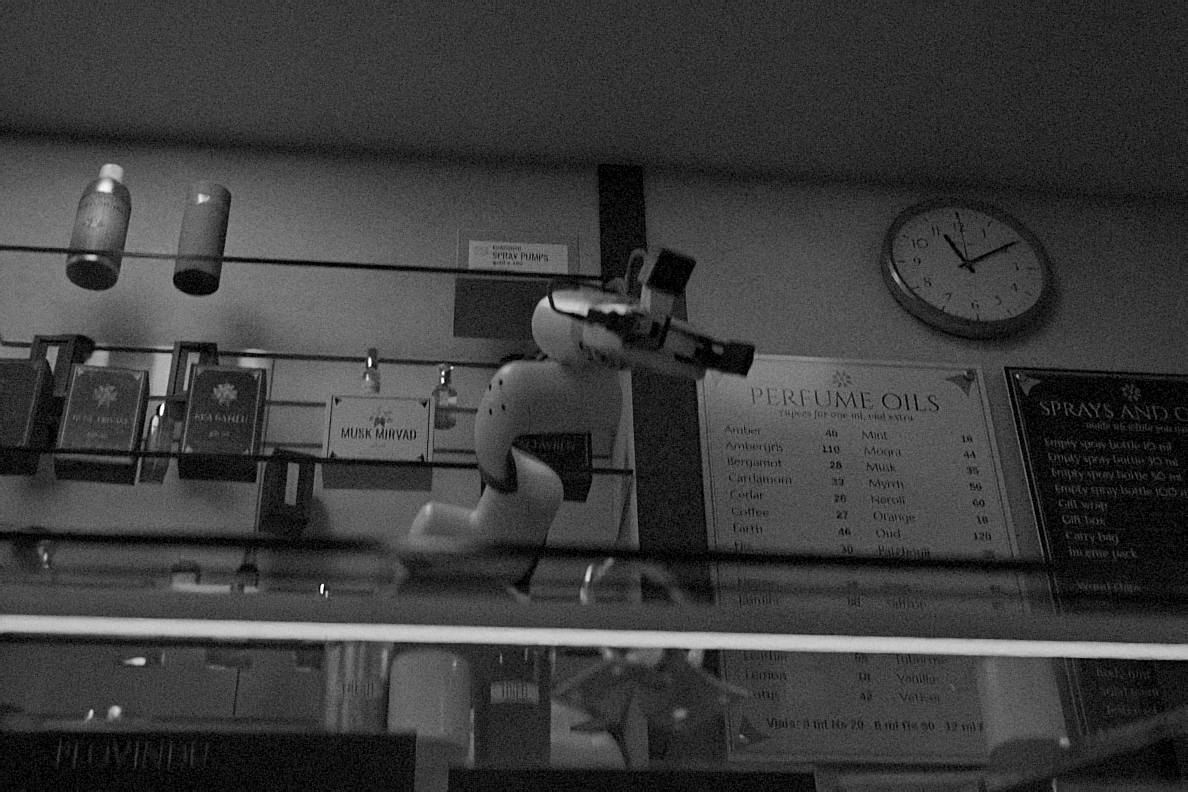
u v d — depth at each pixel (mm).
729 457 2666
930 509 2655
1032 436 2769
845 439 2717
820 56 2826
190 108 2882
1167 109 2964
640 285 2533
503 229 2921
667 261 1525
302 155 2966
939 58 2840
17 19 2697
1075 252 3062
